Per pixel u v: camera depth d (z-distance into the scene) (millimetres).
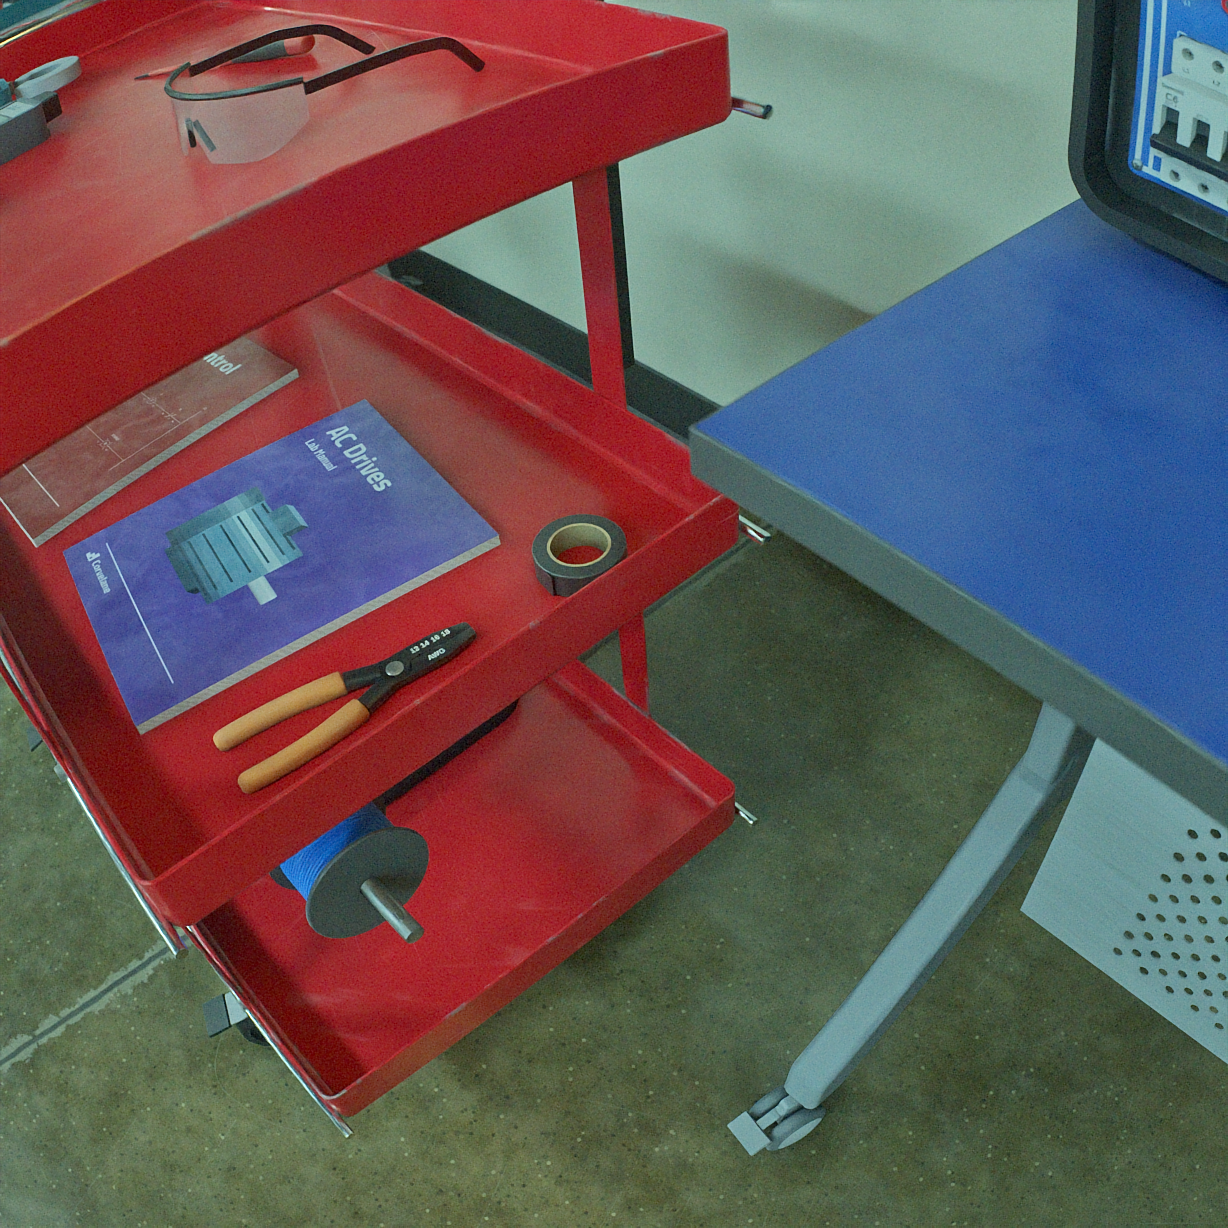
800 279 1266
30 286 496
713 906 1116
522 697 1146
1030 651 357
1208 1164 830
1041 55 841
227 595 761
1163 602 358
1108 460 412
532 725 1120
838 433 432
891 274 1152
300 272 432
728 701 1299
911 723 1254
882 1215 863
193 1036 1034
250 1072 1006
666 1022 1029
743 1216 879
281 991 926
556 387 852
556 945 909
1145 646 345
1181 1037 938
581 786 1065
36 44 830
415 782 1067
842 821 1173
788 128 1137
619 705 1086
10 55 816
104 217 544
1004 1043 971
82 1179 907
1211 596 358
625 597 712
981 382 451
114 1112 966
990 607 363
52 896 1157
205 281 404
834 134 1093
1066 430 426
